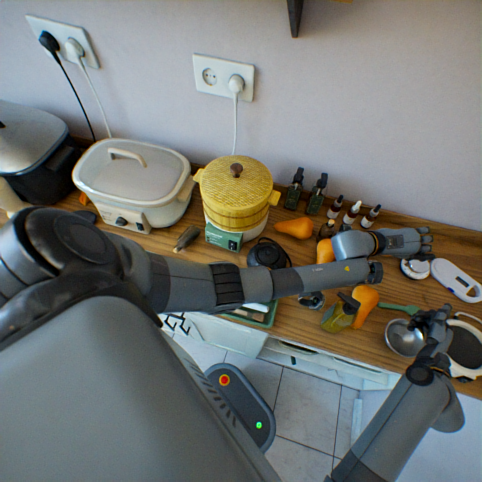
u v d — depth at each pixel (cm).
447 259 81.1
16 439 12.5
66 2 61.3
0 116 76.9
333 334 69.9
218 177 68.3
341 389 142.1
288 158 78.6
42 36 66.8
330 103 61.8
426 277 78.2
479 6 43.9
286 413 136.3
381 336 69.9
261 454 26.3
